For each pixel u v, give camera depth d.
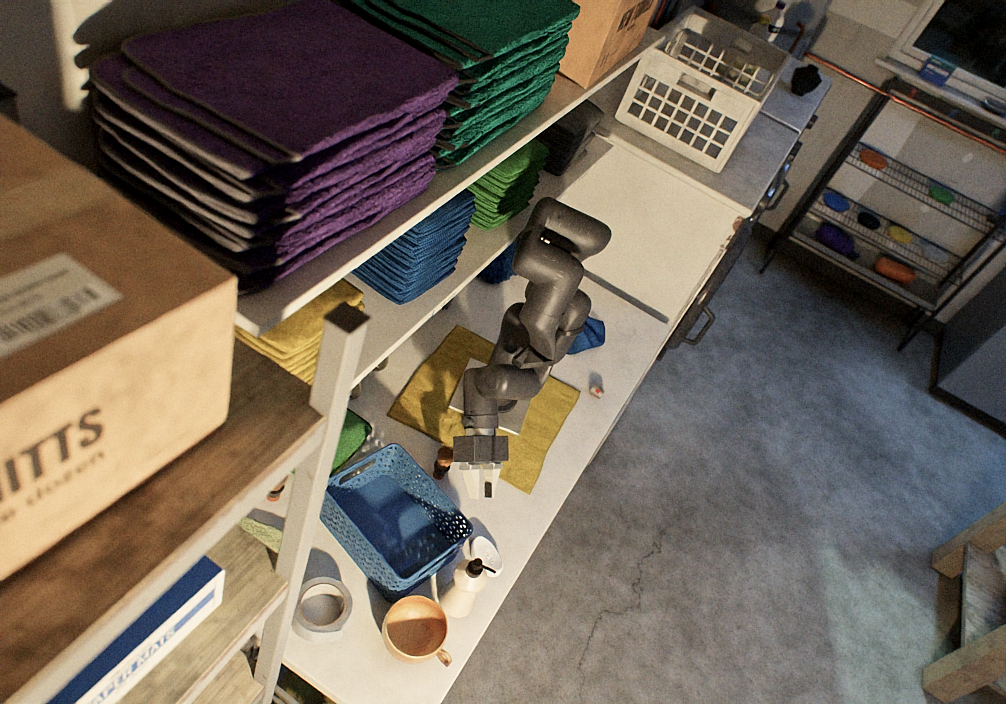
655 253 2.410
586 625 2.616
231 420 0.754
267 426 0.762
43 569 0.612
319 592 1.497
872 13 3.908
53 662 0.572
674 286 2.442
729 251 2.545
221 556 1.038
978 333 4.009
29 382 0.496
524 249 1.510
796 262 4.746
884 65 3.972
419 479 1.656
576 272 1.518
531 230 1.528
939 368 4.215
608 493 3.038
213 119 0.822
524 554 1.705
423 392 1.933
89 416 0.558
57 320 0.534
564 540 2.822
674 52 2.629
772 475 3.393
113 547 0.638
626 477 3.124
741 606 2.866
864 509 3.423
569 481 1.885
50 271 0.561
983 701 2.916
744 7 3.660
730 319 4.118
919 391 4.183
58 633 0.585
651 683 2.546
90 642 0.600
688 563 2.925
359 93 0.936
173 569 0.660
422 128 1.056
